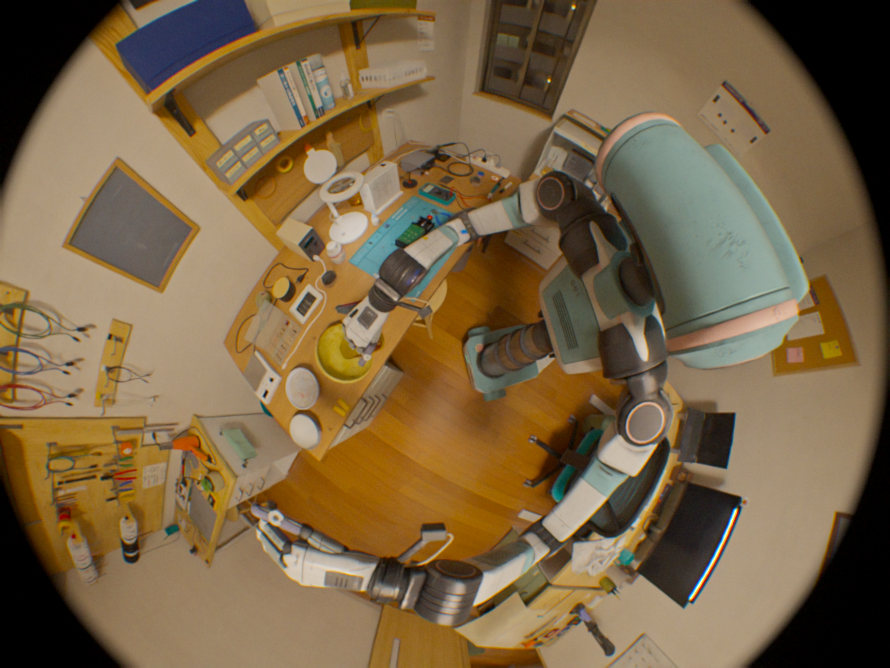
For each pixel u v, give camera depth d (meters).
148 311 0.281
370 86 0.442
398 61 0.419
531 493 1.196
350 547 1.054
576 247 0.268
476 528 1.133
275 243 0.727
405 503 1.187
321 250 0.749
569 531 0.230
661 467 0.327
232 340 0.678
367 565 0.126
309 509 1.125
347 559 0.124
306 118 0.342
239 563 0.529
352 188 0.504
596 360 0.304
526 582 0.569
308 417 0.578
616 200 0.136
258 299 0.645
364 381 0.659
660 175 0.072
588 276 0.280
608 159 0.115
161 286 0.303
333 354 0.634
